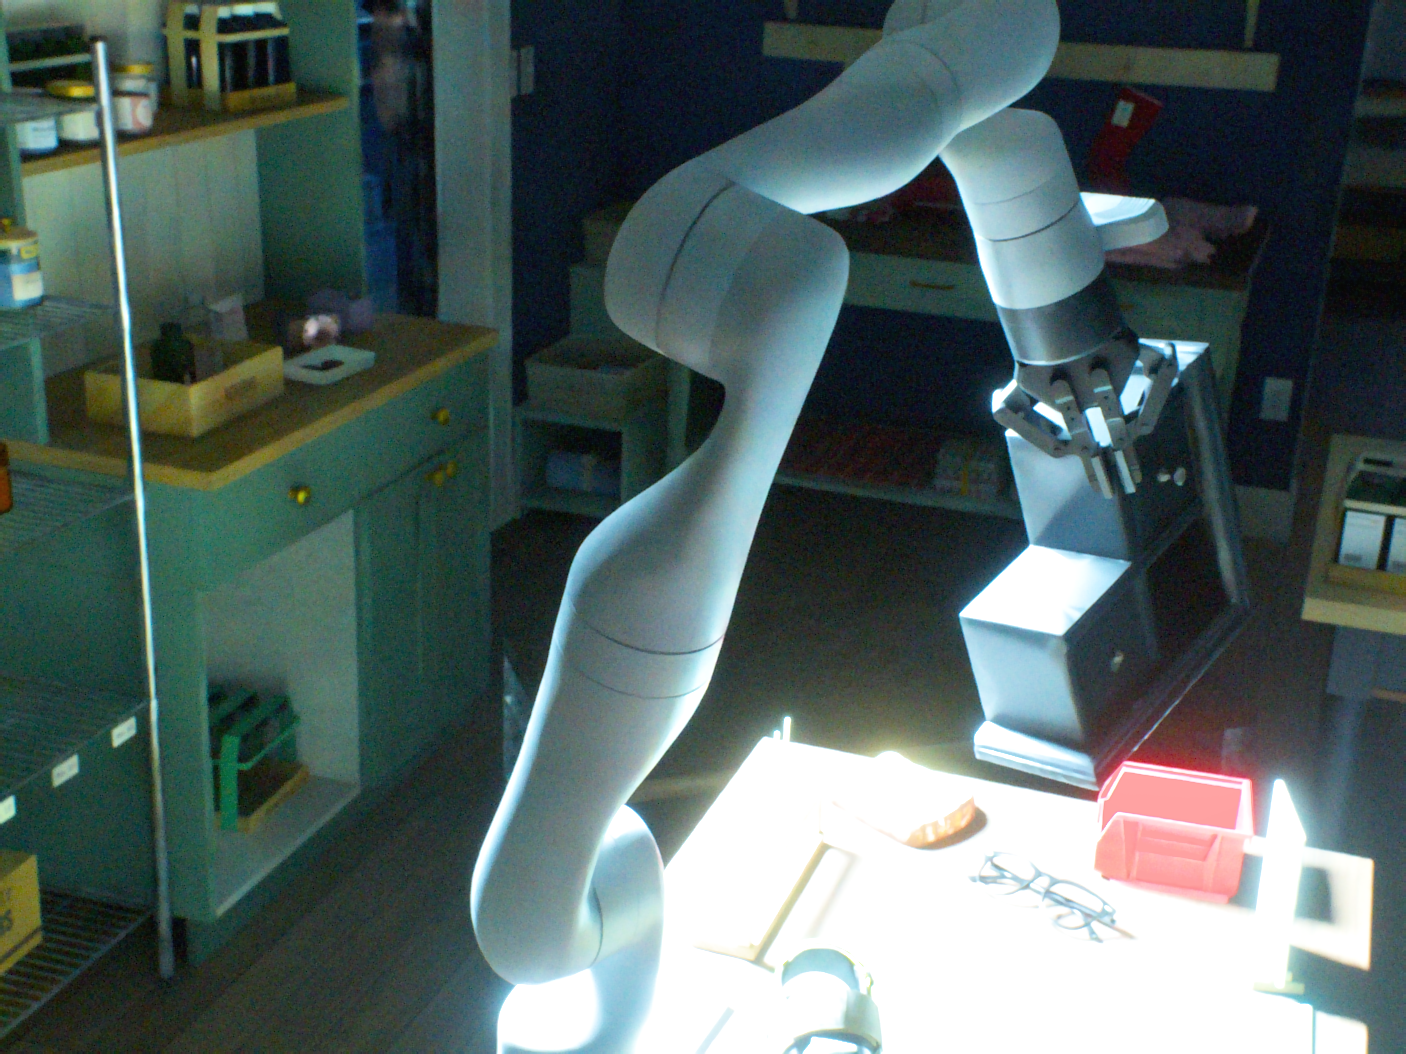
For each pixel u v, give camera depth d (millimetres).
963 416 5584
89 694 3100
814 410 5734
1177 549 1458
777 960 1640
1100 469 1304
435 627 3753
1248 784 1829
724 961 1636
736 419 923
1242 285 4487
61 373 3337
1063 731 1355
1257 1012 1603
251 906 3347
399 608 3608
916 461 5216
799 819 1747
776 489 5620
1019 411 1285
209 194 3676
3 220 2684
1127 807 1865
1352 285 8501
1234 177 5127
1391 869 3691
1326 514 3225
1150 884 1782
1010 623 1333
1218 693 3339
